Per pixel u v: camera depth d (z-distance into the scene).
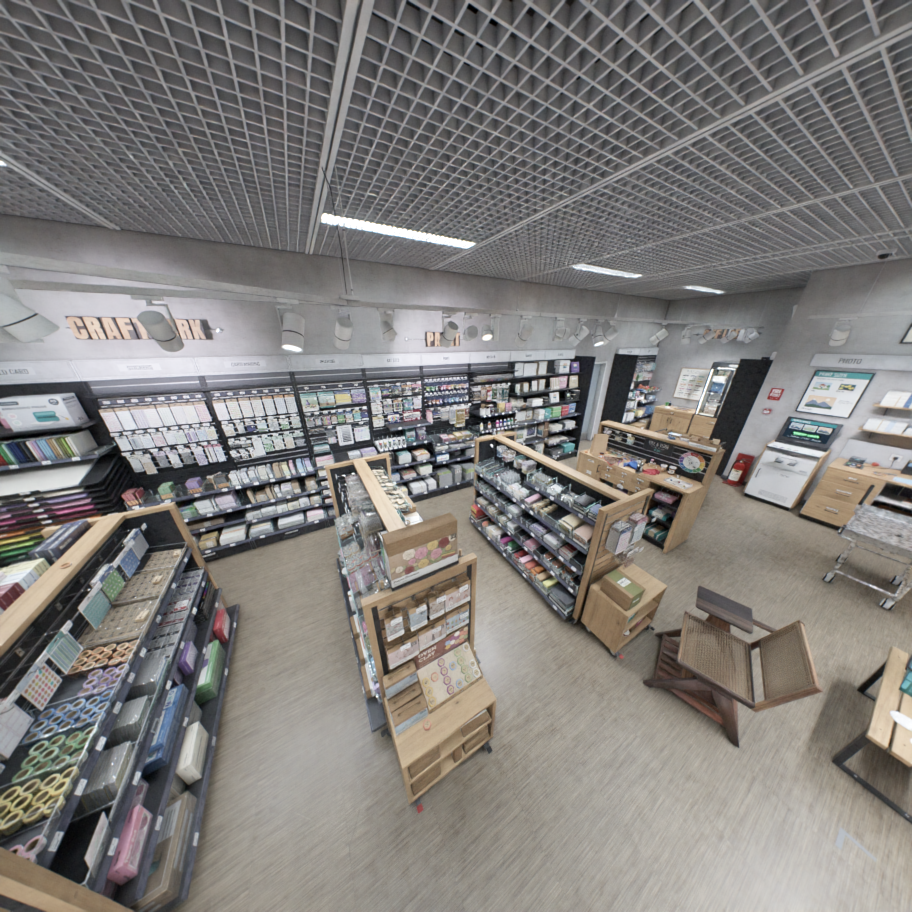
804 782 1.698
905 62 1.037
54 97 1.159
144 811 1.286
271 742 1.868
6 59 1.004
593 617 2.427
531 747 1.844
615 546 2.206
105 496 2.732
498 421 5.504
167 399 3.028
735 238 2.785
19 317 0.861
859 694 2.119
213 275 2.920
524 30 0.913
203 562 2.419
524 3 0.840
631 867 1.424
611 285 5.084
